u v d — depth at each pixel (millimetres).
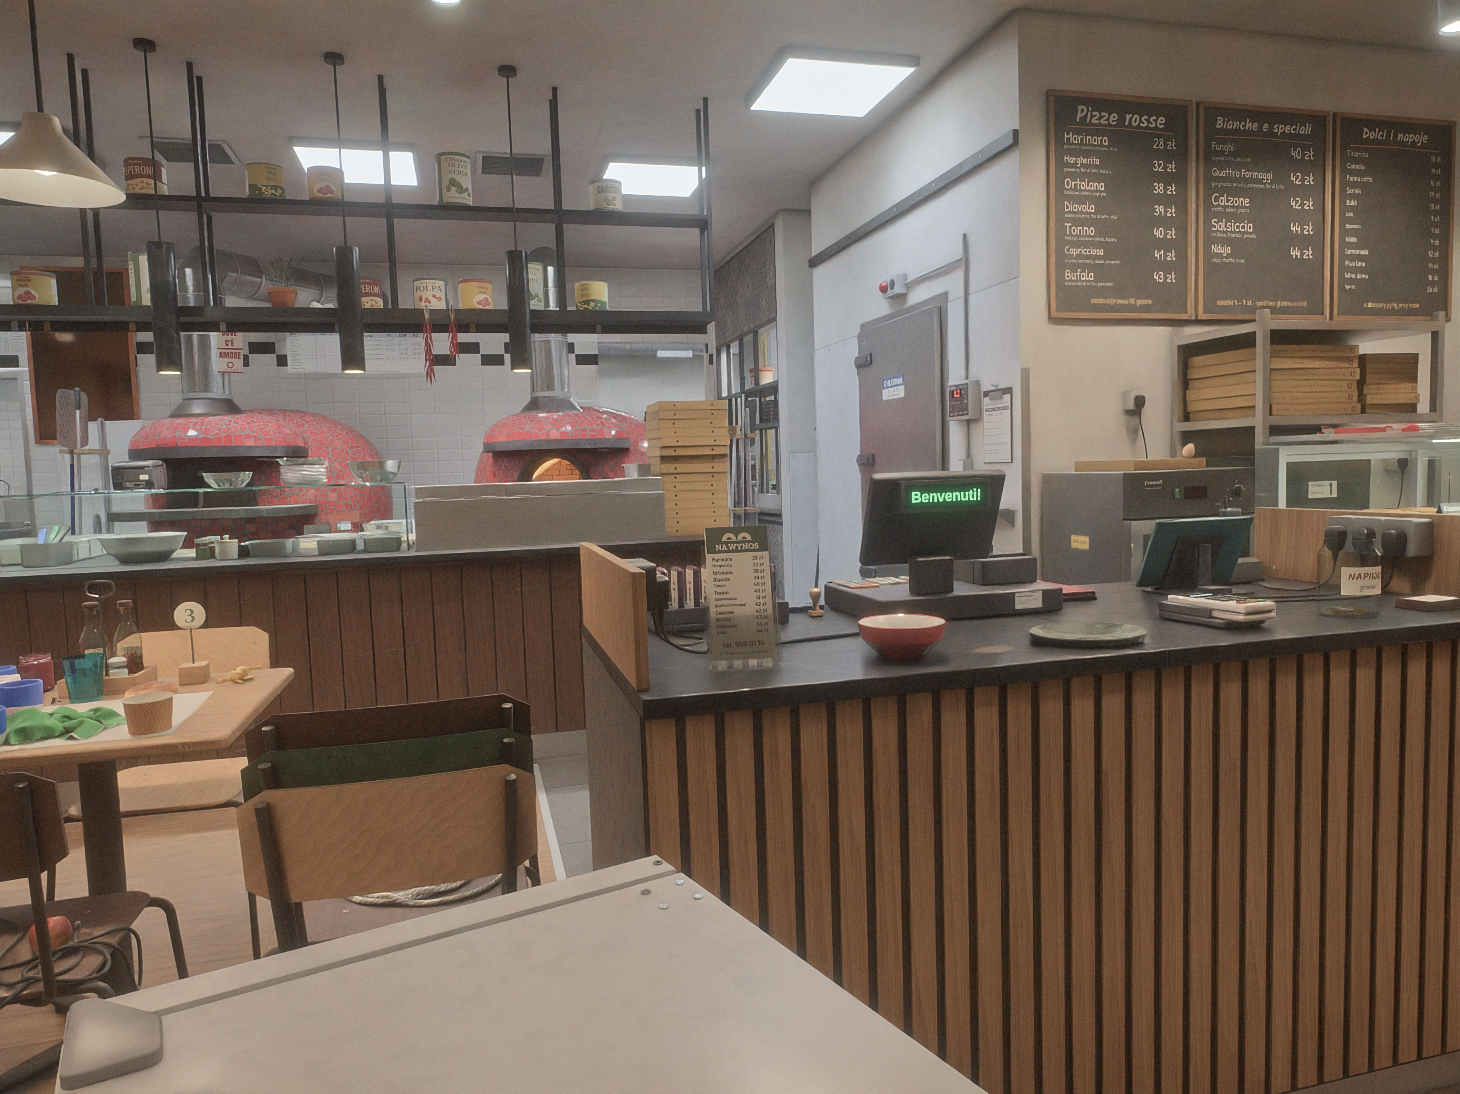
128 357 7471
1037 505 3979
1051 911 1531
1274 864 1642
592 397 8430
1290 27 4063
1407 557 2011
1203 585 2105
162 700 1880
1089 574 3674
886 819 1444
